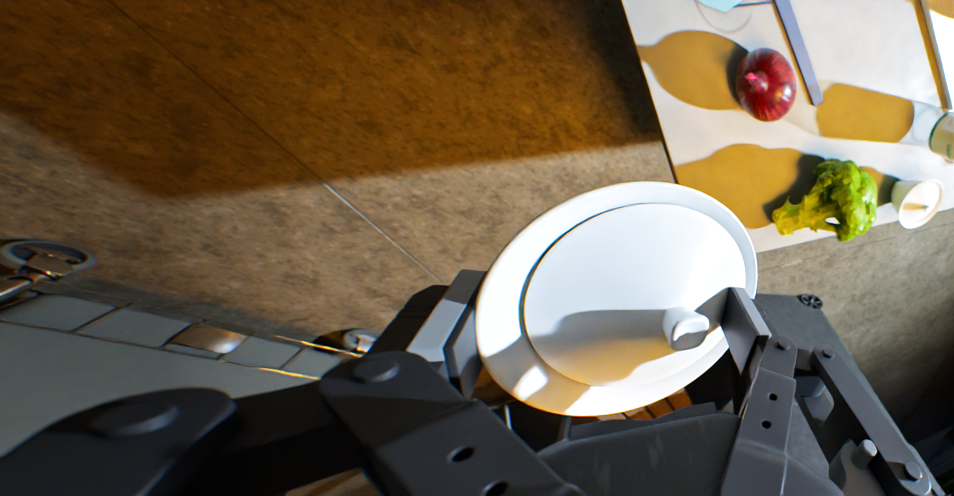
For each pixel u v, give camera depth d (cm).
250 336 81.4
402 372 5.7
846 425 9.6
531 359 9.7
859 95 45.3
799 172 49.9
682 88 36.7
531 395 9.6
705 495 5.9
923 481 8.1
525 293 9.3
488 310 7.9
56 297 64.1
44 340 60.6
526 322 9.1
